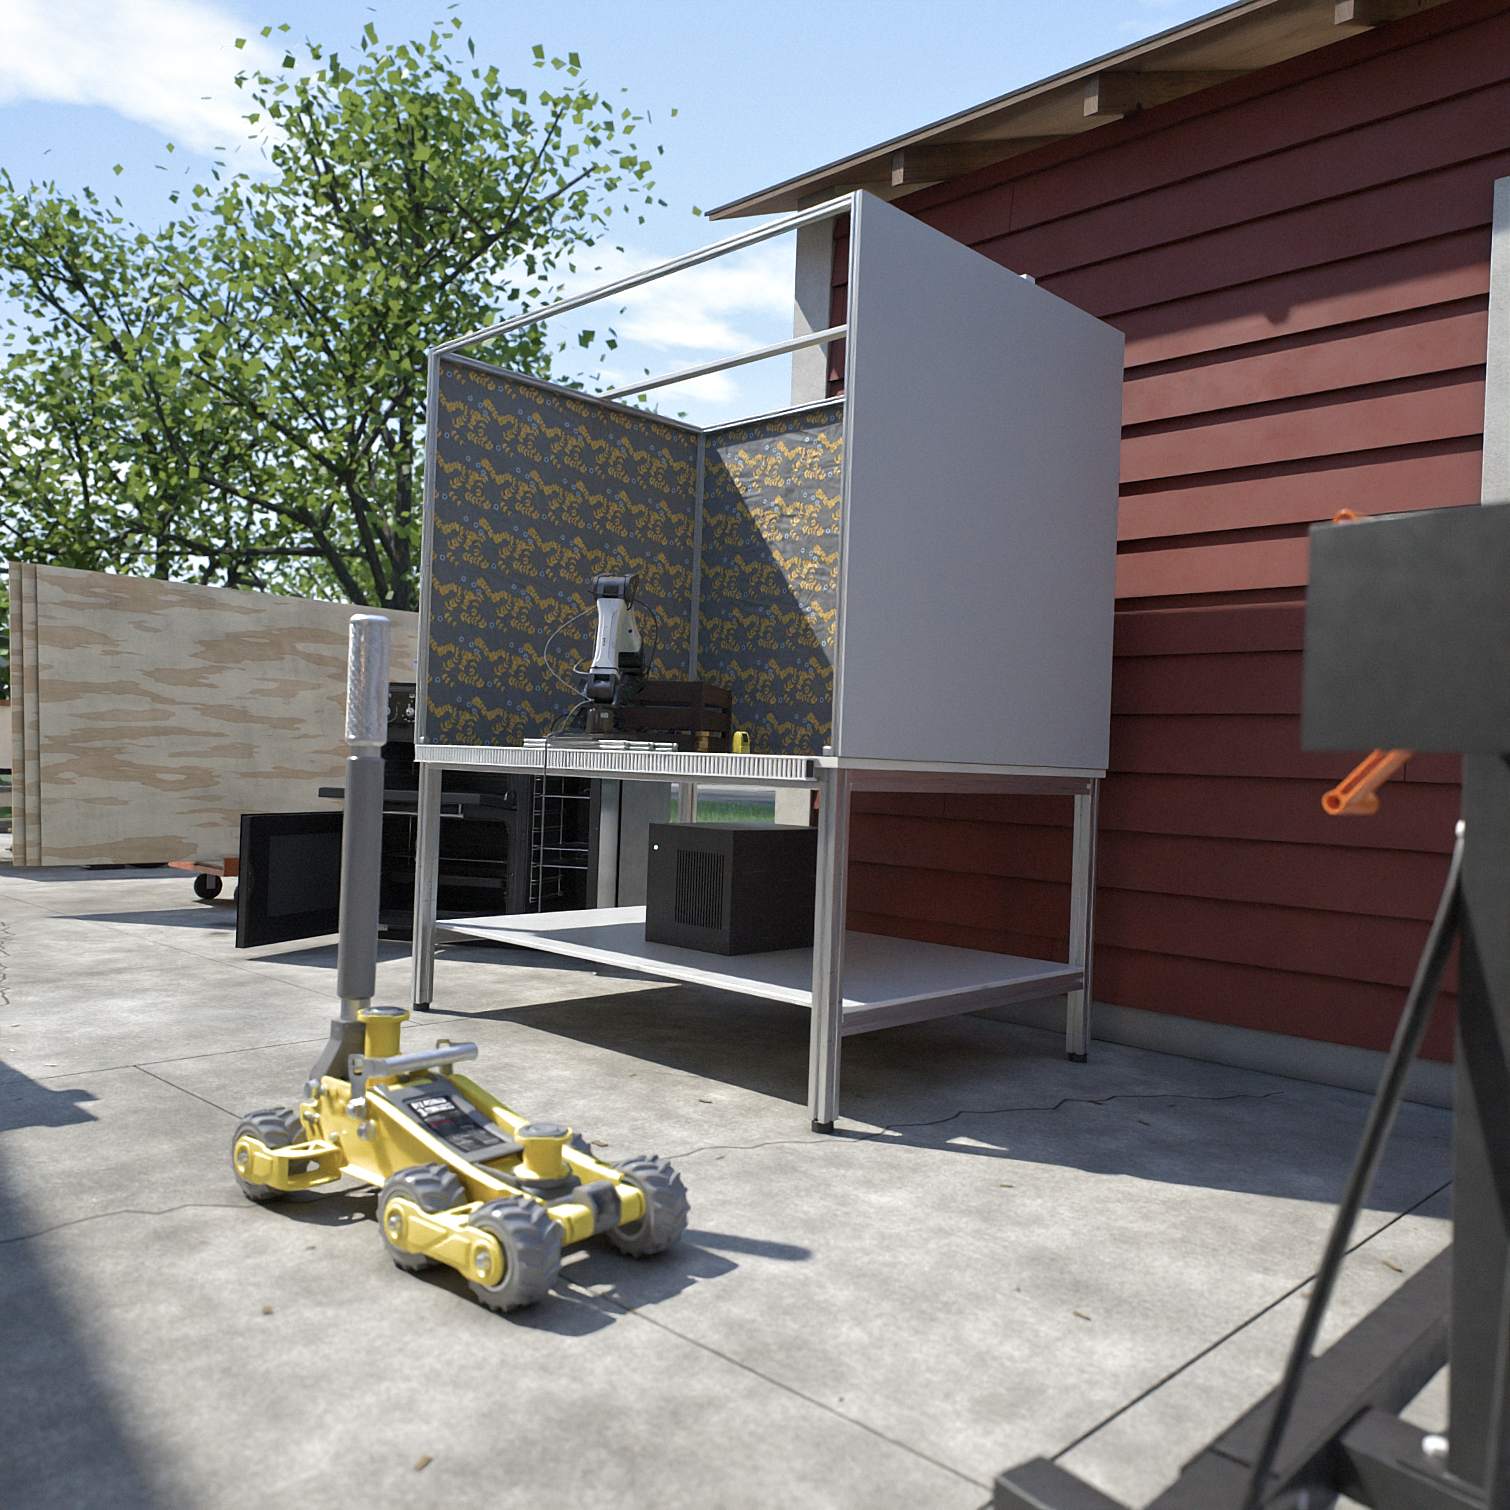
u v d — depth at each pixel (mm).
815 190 4071
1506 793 1001
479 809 4596
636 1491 1214
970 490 2665
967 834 3674
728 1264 1767
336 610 6099
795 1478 1246
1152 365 3325
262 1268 1698
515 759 3056
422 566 3428
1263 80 3138
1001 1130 2479
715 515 4101
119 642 5354
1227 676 3156
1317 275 3040
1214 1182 2212
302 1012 3338
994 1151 2340
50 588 5189
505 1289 1565
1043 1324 1615
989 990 2790
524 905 4547
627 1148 2274
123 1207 1903
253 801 5672
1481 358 2781
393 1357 1463
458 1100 1943
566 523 3773
